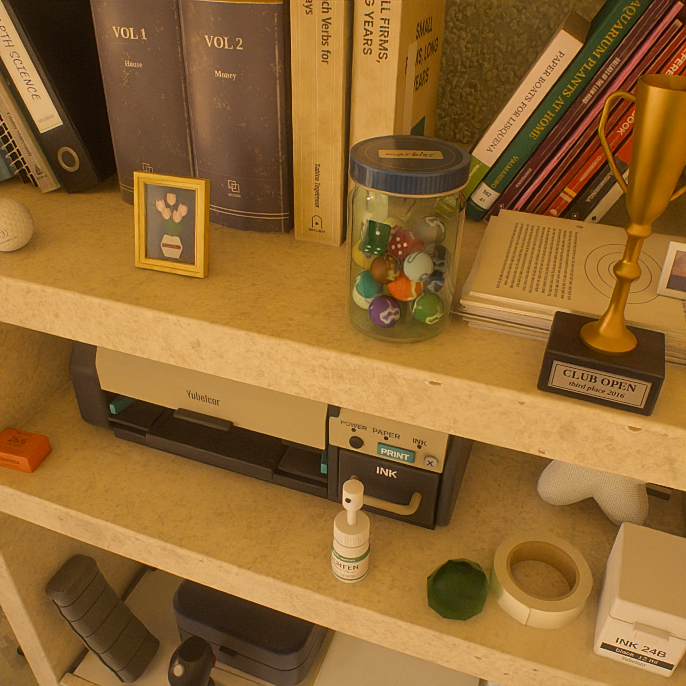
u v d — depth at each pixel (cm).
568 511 65.7
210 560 60.3
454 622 55.4
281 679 89.8
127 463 70.0
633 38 47.3
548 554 59.8
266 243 55.2
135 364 64.9
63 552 86.9
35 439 69.5
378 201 52.5
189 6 48.4
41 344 75.1
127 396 71.3
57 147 60.7
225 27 47.9
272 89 49.9
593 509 66.0
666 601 48.8
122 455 71.0
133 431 71.3
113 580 100.3
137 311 46.6
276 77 49.5
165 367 64.0
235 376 46.6
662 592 49.4
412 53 49.5
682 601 48.8
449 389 40.8
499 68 72.9
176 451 68.1
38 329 51.4
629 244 35.1
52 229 56.8
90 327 49.1
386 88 47.6
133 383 65.9
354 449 60.6
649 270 47.1
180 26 51.0
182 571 62.9
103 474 68.6
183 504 65.5
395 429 58.0
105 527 63.6
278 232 56.5
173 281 49.6
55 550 85.2
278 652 86.4
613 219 61.0
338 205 52.8
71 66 60.2
